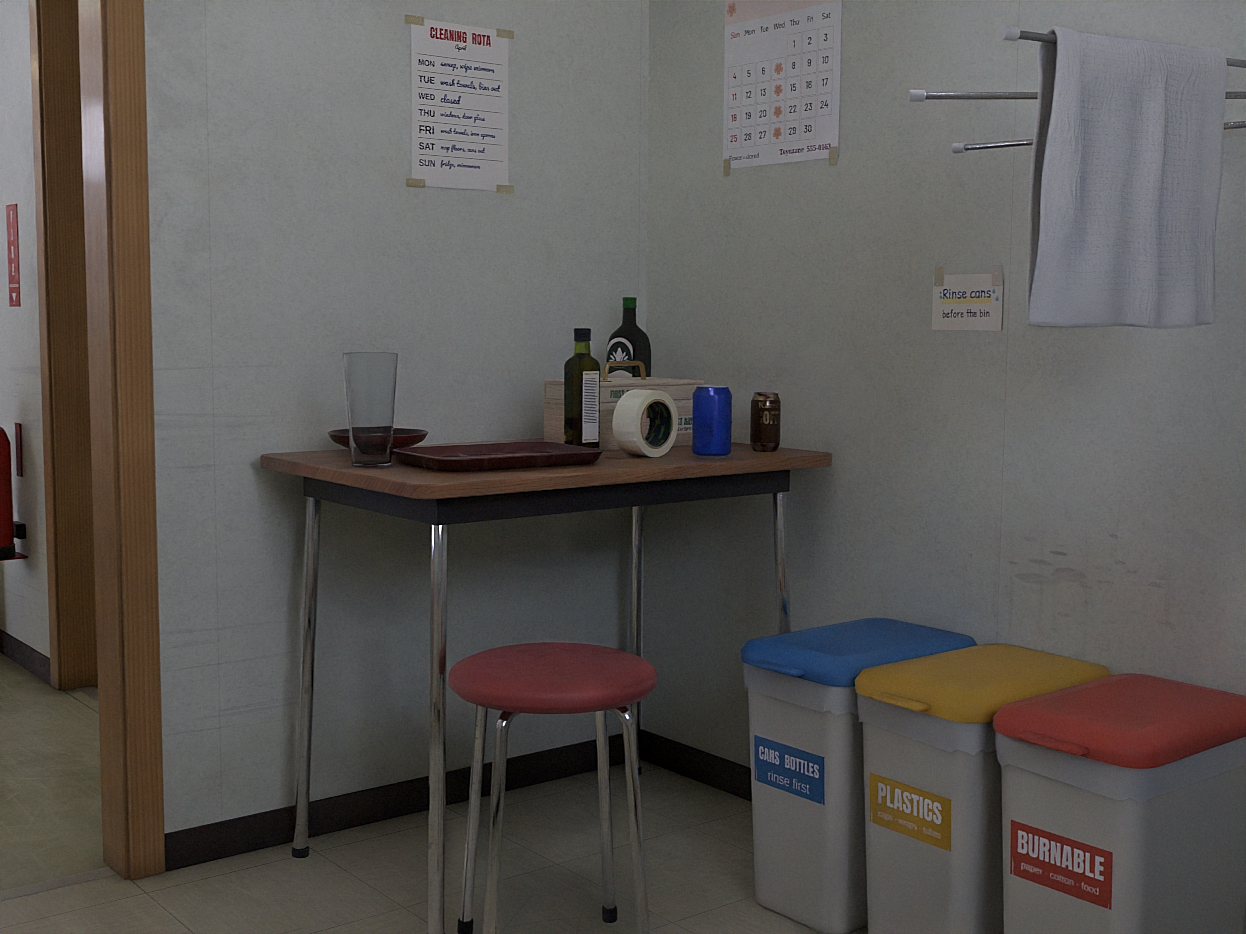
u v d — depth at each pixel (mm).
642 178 2967
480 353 2760
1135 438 2137
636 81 2936
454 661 2783
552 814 2747
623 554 3021
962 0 2334
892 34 2451
